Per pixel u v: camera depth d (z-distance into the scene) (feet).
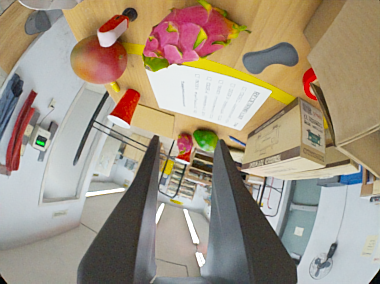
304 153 0.613
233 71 0.788
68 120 7.359
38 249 2.136
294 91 0.718
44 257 2.032
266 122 1.133
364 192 1.457
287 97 0.792
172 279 0.250
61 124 4.289
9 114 1.532
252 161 1.189
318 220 4.311
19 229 1.672
